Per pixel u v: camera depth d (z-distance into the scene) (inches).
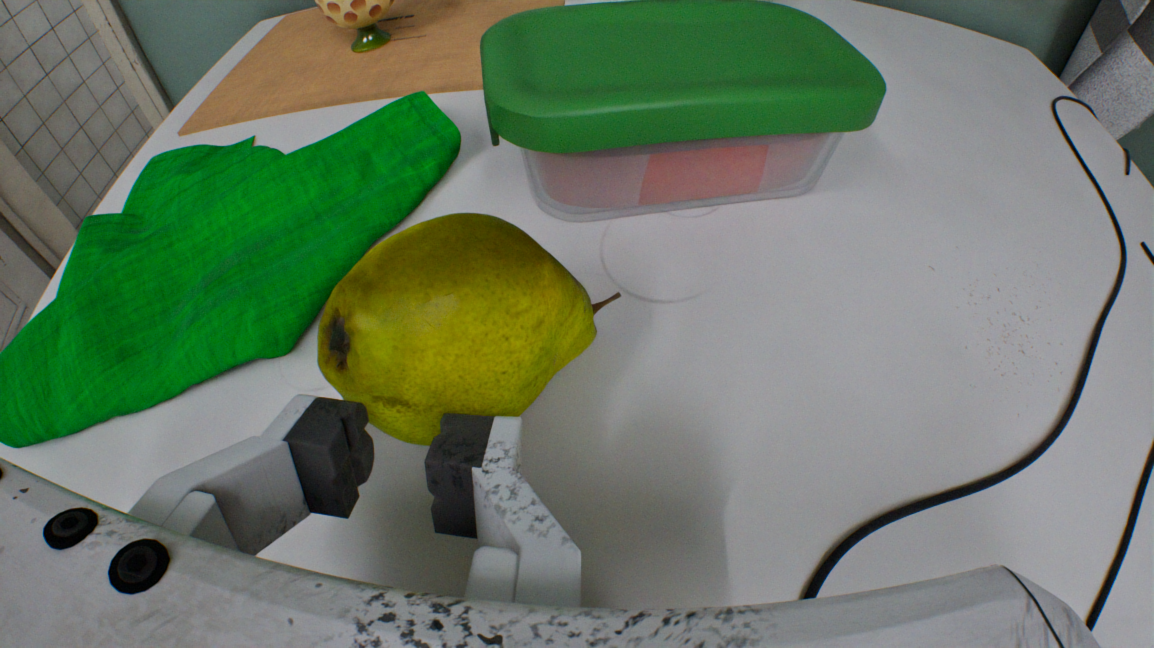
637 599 5.20
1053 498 5.13
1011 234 8.19
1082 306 7.05
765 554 5.38
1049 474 5.35
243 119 11.53
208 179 9.39
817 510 5.62
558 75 6.82
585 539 5.65
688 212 8.59
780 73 6.84
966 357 6.67
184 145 11.38
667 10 8.00
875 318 7.19
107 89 43.48
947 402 6.27
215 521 2.30
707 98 6.12
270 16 16.85
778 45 7.43
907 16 14.97
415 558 5.54
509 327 4.52
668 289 7.67
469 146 9.93
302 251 7.73
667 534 5.63
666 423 6.45
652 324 7.32
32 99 32.27
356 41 12.77
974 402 6.21
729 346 7.05
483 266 4.46
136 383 6.46
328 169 8.84
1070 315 6.95
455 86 11.14
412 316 4.17
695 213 8.57
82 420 6.10
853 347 6.92
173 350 6.66
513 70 6.68
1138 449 5.20
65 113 37.57
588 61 7.04
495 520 2.71
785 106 6.28
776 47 7.38
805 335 7.09
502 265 4.56
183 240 7.94
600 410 6.60
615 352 7.09
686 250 8.10
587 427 6.48
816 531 5.47
